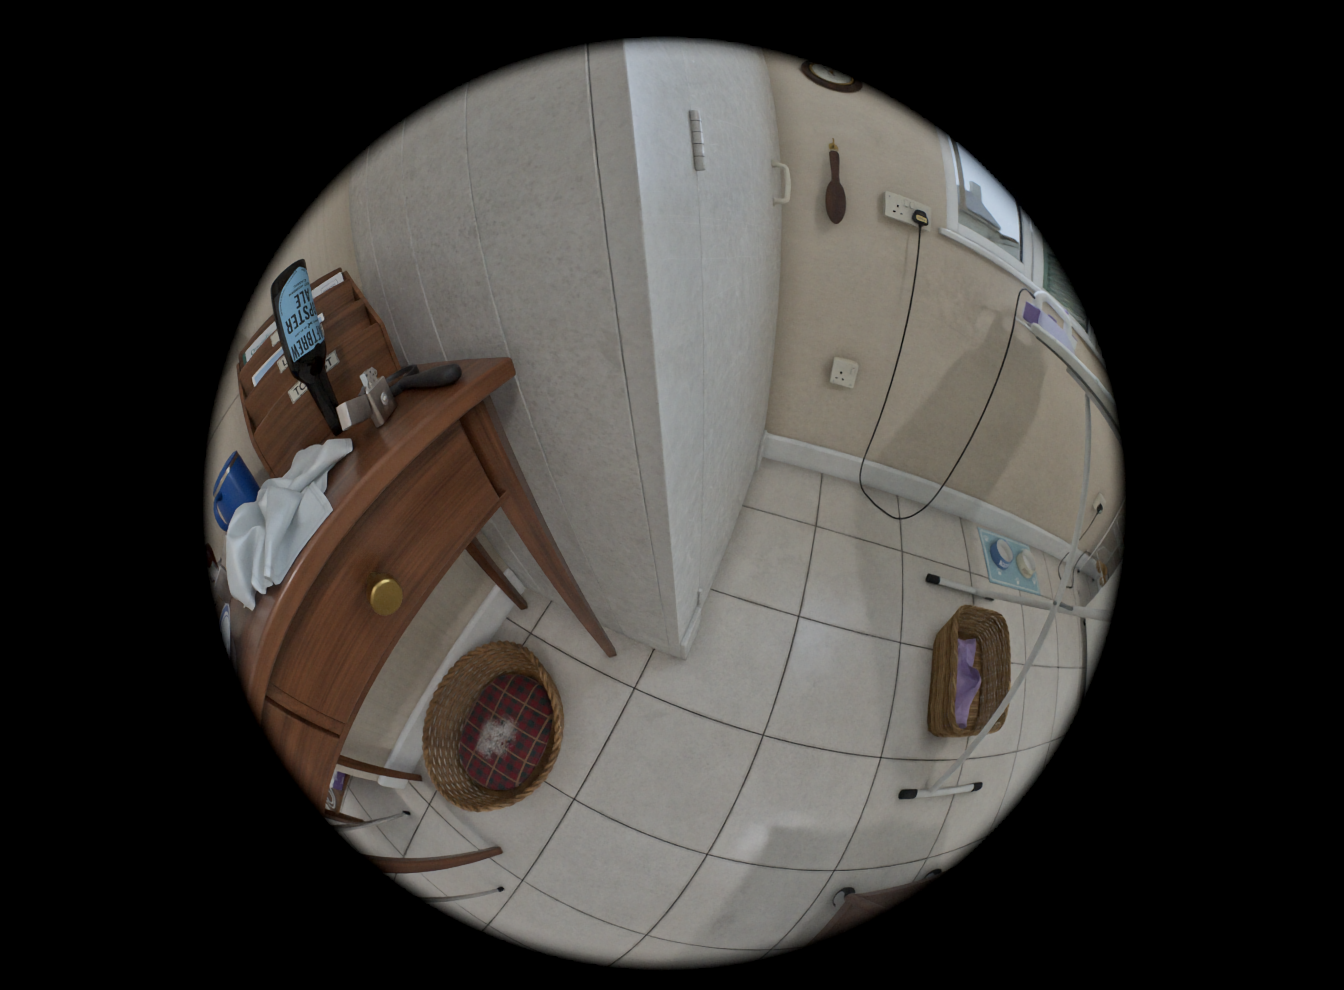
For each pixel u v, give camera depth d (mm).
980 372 639
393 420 215
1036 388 500
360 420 176
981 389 672
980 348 589
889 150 300
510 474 334
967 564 858
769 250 573
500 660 811
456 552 293
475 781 513
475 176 141
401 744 503
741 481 939
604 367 262
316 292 182
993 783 273
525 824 479
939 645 659
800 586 918
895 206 435
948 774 361
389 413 221
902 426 945
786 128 399
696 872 395
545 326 251
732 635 839
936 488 1003
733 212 302
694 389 341
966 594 782
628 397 278
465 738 591
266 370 137
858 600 857
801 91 243
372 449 186
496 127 98
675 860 425
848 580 908
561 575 490
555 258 198
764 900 294
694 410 360
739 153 255
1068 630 457
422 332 318
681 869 404
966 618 648
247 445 157
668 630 666
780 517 1104
